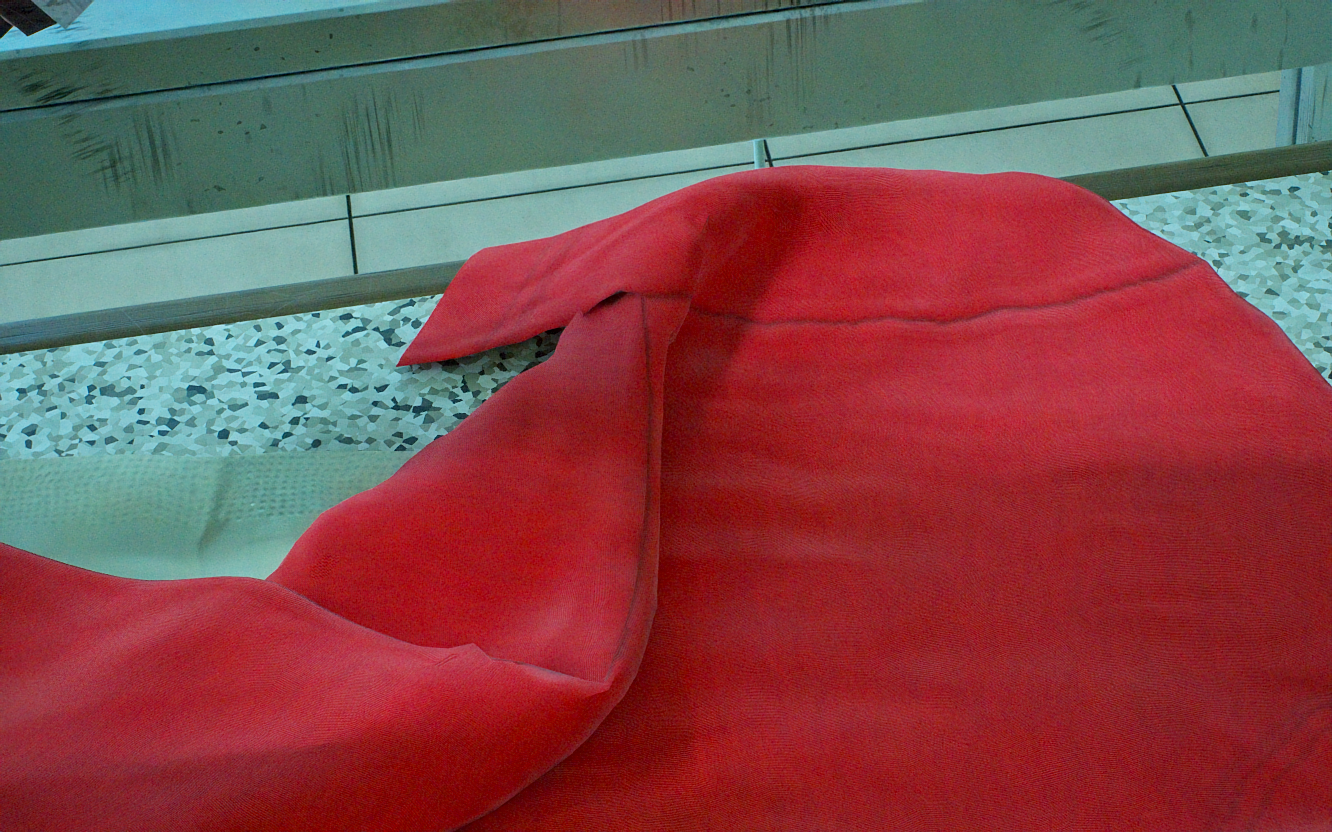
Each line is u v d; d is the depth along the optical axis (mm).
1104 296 615
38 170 727
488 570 554
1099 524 559
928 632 545
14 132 719
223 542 578
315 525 560
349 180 741
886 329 611
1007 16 736
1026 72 747
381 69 722
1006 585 552
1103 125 2195
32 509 589
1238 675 531
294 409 608
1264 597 546
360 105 727
